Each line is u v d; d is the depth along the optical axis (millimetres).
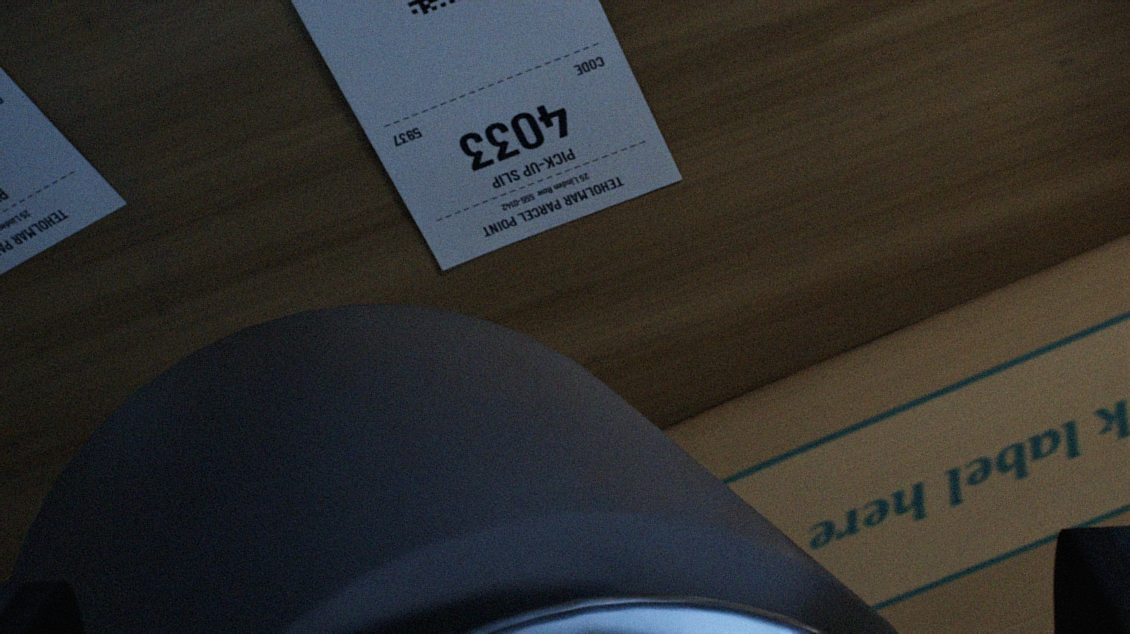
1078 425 565
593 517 124
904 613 549
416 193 574
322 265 584
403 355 173
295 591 126
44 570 178
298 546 133
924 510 567
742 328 609
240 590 132
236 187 568
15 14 536
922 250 600
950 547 556
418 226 579
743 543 126
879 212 592
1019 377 582
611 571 123
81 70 546
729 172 580
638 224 587
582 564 123
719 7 553
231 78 551
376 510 132
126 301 584
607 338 606
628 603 113
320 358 176
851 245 597
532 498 128
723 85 566
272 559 133
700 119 570
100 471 182
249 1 540
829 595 127
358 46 548
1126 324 579
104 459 183
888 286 606
